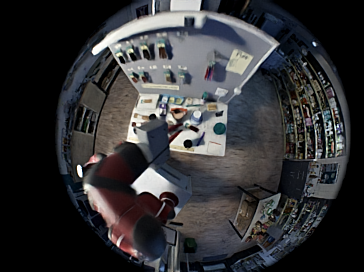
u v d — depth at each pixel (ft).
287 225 2.265
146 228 0.187
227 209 4.754
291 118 6.386
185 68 1.514
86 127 2.866
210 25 0.616
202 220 4.378
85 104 2.274
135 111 2.330
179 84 2.045
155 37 0.746
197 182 4.859
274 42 0.560
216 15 0.439
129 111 4.886
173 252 1.579
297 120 4.917
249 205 3.755
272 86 7.431
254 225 2.497
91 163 0.806
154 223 0.240
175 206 2.418
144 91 2.326
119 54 0.761
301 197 2.641
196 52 1.128
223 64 1.326
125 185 0.339
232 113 5.910
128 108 4.903
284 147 5.923
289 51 4.453
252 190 4.474
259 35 0.557
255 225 2.431
